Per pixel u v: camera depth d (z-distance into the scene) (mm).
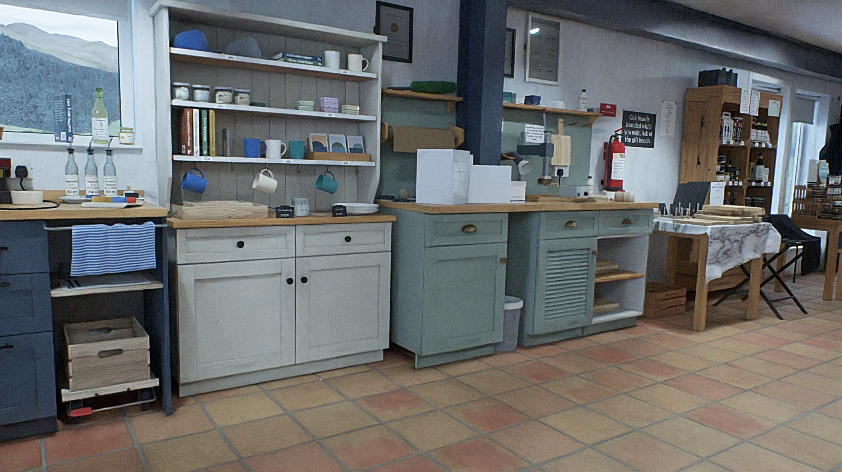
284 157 3238
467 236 3246
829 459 2326
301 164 3298
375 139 3314
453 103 3744
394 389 2942
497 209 3307
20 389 2248
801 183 7071
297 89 3234
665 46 5009
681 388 3059
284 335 2969
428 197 3238
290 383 2979
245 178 3132
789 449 2403
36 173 2628
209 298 2747
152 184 2899
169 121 2689
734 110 5343
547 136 3915
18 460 2148
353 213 3160
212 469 2122
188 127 2739
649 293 4534
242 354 2867
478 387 2995
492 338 3440
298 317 3000
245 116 3094
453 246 3200
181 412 2600
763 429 2587
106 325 2783
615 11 4391
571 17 4180
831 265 5319
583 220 3772
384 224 3220
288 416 2588
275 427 2476
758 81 5947
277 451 2269
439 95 3635
